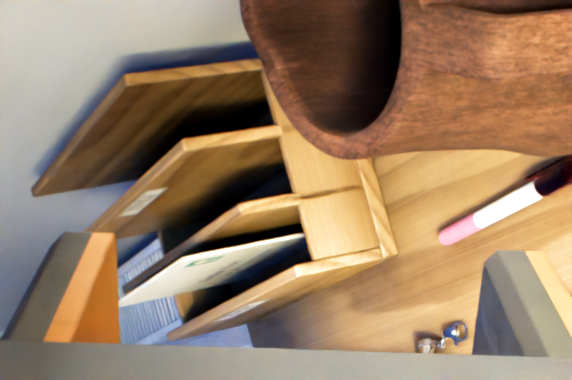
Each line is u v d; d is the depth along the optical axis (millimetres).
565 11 396
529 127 475
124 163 884
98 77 771
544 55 394
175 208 880
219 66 729
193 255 751
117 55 738
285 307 932
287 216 780
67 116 836
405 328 794
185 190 826
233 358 111
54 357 108
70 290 149
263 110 848
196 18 714
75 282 151
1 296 1539
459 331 743
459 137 464
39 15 633
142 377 107
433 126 445
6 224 1125
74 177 881
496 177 676
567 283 647
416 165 738
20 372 105
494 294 169
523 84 448
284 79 483
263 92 800
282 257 871
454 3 411
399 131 437
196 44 763
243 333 1564
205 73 724
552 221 645
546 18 389
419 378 111
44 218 1149
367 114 489
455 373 113
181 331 919
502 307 163
